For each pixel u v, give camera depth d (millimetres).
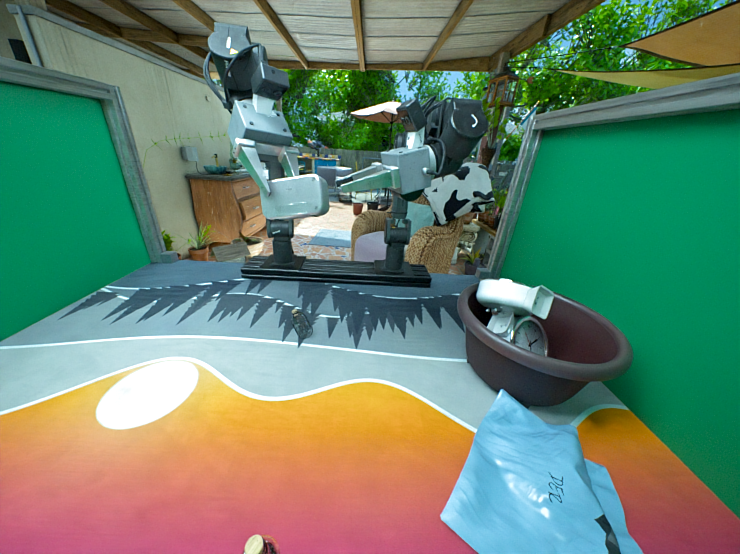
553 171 738
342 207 5719
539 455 386
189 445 392
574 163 664
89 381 481
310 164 8505
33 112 589
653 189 477
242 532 307
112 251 805
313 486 355
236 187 2839
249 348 589
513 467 379
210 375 513
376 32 2940
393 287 901
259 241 2978
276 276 888
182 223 2671
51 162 631
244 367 537
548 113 713
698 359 400
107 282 794
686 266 422
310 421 440
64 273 674
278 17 2815
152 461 369
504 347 418
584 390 536
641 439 444
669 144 454
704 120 406
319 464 380
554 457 377
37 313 619
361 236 2295
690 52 2035
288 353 582
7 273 561
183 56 4644
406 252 1982
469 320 480
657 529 331
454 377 548
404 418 456
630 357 405
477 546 302
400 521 326
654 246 471
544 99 9964
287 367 545
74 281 699
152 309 698
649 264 478
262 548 229
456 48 3551
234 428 420
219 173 2806
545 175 770
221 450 389
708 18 1690
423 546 306
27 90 575
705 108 382
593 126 612
